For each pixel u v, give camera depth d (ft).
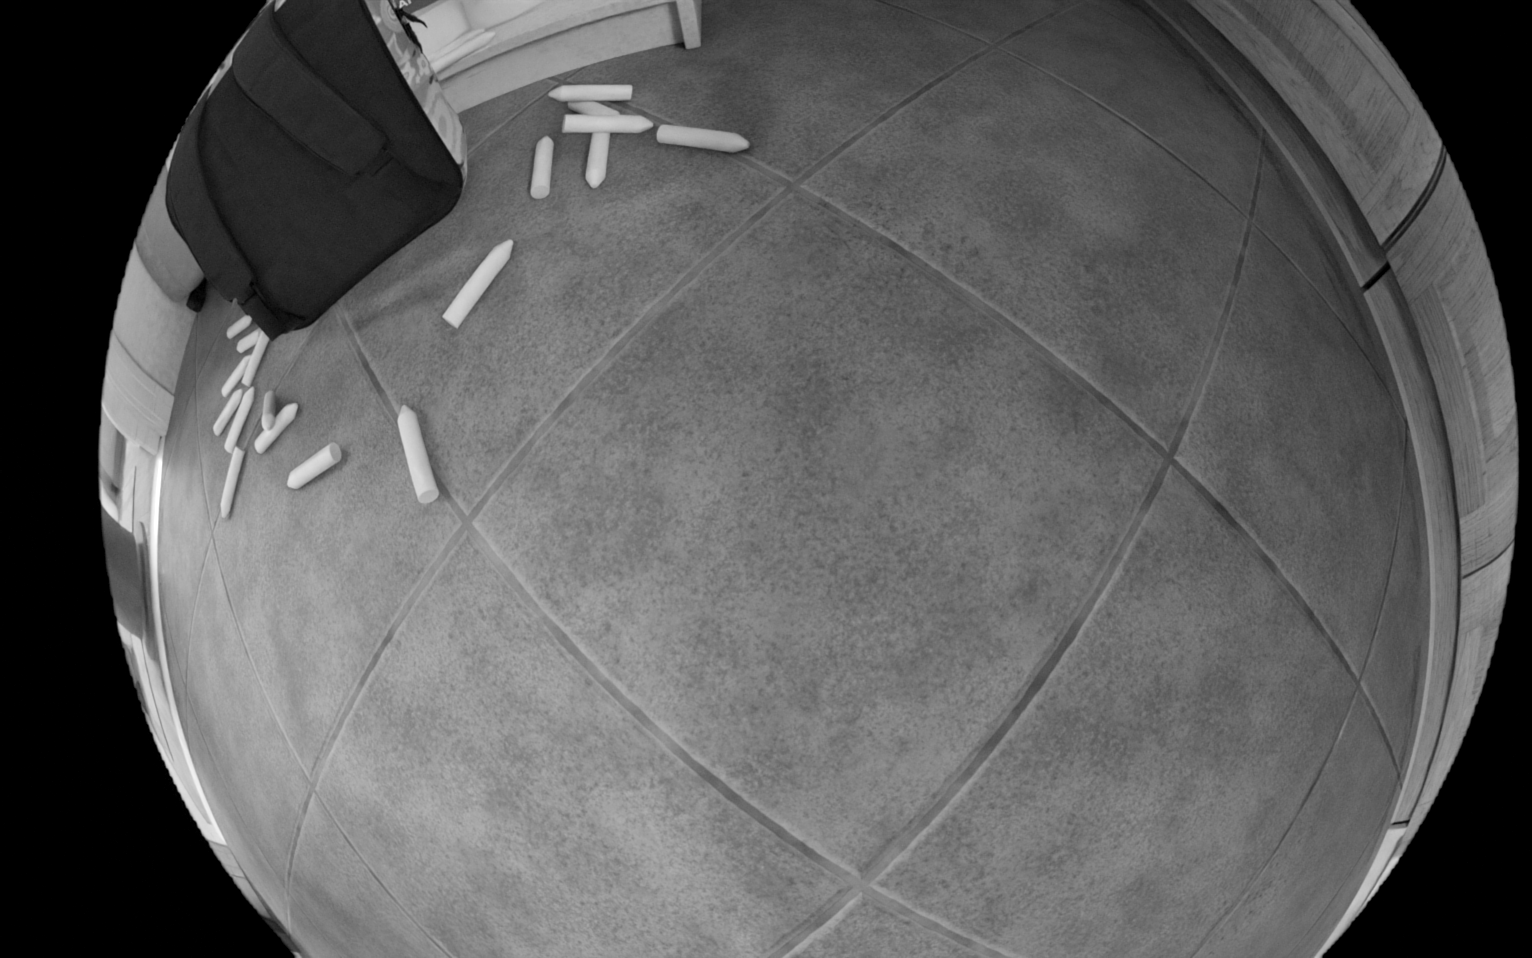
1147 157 1.430
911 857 0.905
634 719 0.999
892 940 0.840
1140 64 1.645
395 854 0.850
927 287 1.259
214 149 0.401
